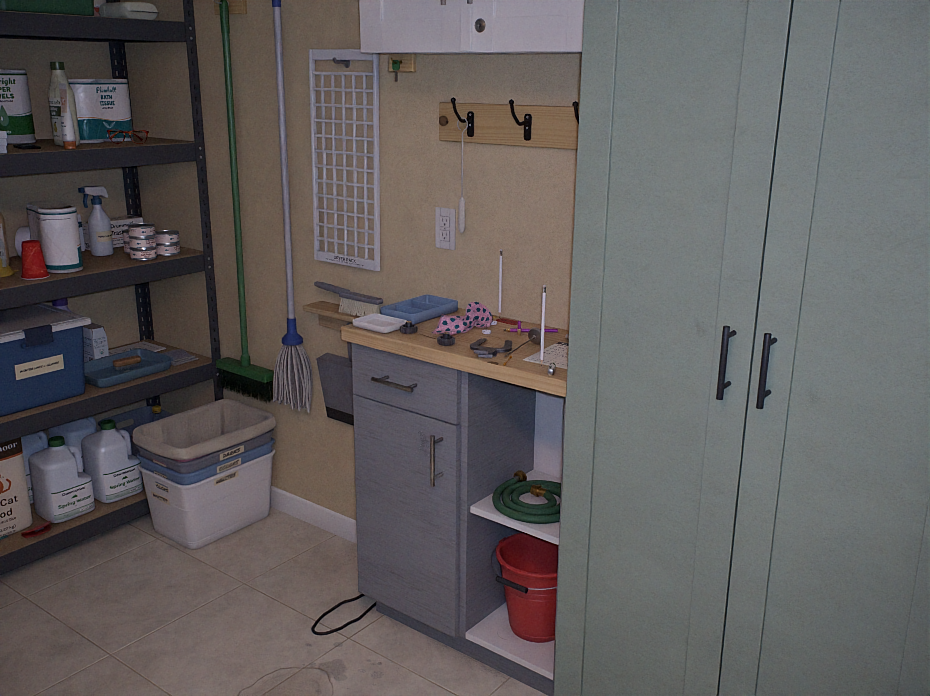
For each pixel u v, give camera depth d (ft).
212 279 10.678
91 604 9.064
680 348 5.661
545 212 7.688
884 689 5.357
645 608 6.276
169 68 10.379
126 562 9.820
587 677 6.743
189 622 8.771
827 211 4.938
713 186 5.297
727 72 5.102
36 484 9.960
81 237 10.540
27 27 8.545
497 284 8.177
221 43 9.738
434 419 7.534
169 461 9.722
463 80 7.905
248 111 9.720
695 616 6.010
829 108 4.817
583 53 5.590
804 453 5.324
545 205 7.673
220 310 10.831
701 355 5.584
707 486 5.735
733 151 5.153
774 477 5.444
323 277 9.585
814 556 5.432
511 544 8.089
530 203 7.761
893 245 4.775
